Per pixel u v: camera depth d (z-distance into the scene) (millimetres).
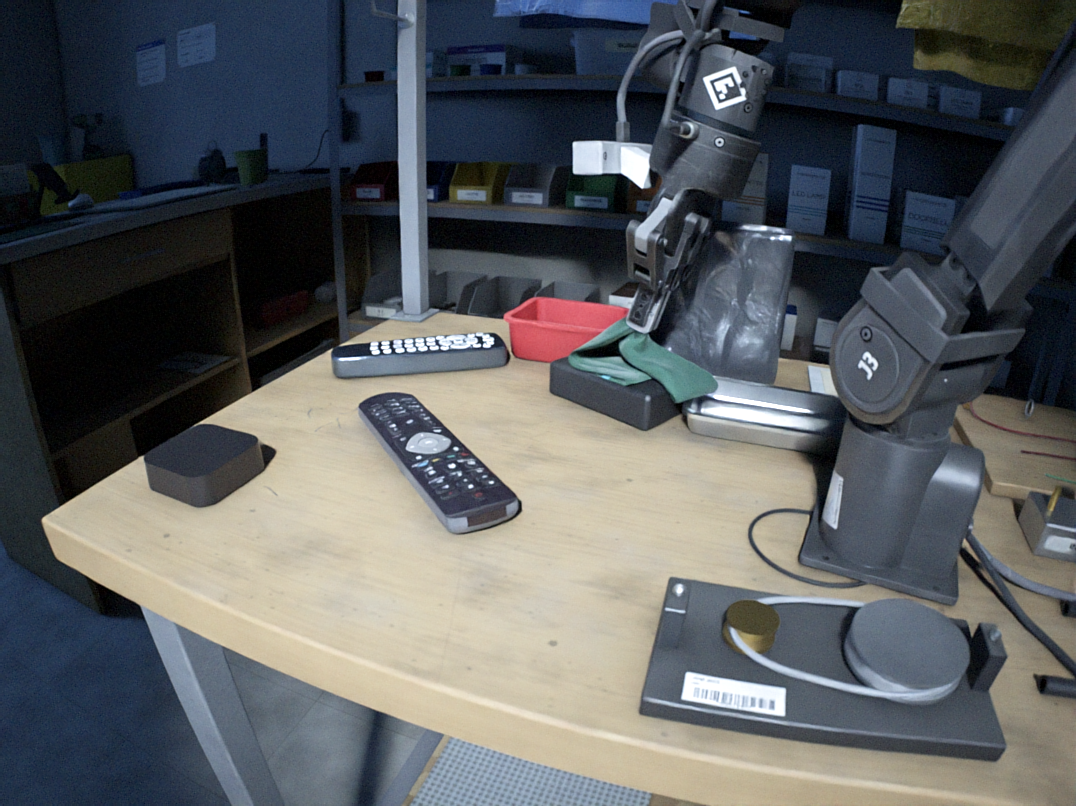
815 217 1516
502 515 387
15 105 2448
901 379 285
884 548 334
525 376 625
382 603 329
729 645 278
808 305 1957
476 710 275
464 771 945
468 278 2146
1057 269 1595
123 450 1677
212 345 1880
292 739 1171
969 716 231
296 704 1257
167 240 1470
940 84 1420
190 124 2483
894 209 1587
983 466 306
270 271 2584
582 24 624
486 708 272
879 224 1477
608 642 306
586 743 260
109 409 1494
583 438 507
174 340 1911
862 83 1367
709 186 428
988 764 218
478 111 2072
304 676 315
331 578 345
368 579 346
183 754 1096
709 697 257
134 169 2692
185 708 488
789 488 440
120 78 2516
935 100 1434
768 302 571
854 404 318
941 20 464
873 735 231
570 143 2017
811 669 269
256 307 2077
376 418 489
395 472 454
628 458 479
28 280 1111
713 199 484
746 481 449
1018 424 518
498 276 2102
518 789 916
